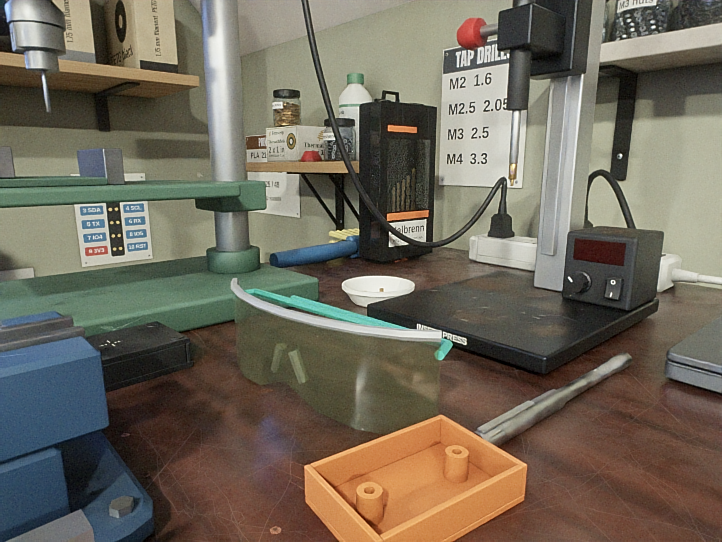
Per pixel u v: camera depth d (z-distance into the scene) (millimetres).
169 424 251
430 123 657
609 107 640
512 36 356
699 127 571
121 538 162
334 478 196
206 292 417
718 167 563
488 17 747
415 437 219
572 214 432
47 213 1073
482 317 375
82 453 205
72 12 857
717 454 225
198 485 203
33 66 367
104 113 1112
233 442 235
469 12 770
